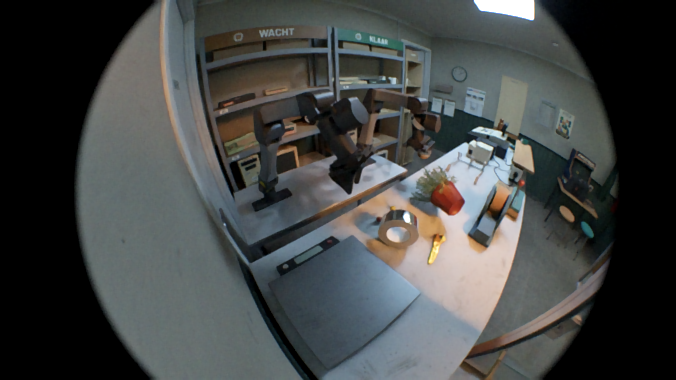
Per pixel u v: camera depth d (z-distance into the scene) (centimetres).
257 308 35.7
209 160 101.6
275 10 101.4
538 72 120.0
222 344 11.3
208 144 97.3
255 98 119.2
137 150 10.1
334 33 117.8
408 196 82.0
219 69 105.4
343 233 65.5
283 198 83.4
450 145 324.9
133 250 6.3
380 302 40.1
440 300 42.1
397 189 86.6
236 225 133.0
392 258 56.0
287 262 52.5
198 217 28.3
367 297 41.4
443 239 59.5
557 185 155.5
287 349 32.3
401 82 198.8
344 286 44.3
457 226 65.1
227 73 113.4
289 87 158.9
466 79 235.2
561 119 119.8
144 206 10.1
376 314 37.4
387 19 172.6
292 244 61.4
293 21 119.0
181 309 9.0
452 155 119.6
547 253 122.4
